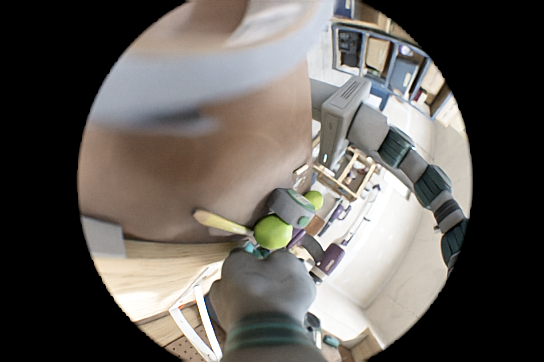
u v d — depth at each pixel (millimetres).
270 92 88
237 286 78
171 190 73
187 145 67
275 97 95
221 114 72
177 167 69
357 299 1526
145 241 67
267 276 93
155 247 72
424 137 2089
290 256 115
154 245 73
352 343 355
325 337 407
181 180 76
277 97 97
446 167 1206
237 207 155
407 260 1346
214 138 80
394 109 2668
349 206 2109
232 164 108
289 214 194
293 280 91
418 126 2245
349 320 813
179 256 90
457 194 749
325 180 2565
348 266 1865
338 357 255
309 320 431
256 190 166
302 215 190
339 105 279
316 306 884
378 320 881
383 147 316
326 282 1862
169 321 161
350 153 2502
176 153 63
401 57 654
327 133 371
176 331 147
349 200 2228
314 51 1034
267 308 65
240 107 79
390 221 1891
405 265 1313
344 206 2289
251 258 109
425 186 187
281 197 199
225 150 93
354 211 2200
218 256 151
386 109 2743
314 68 1251
